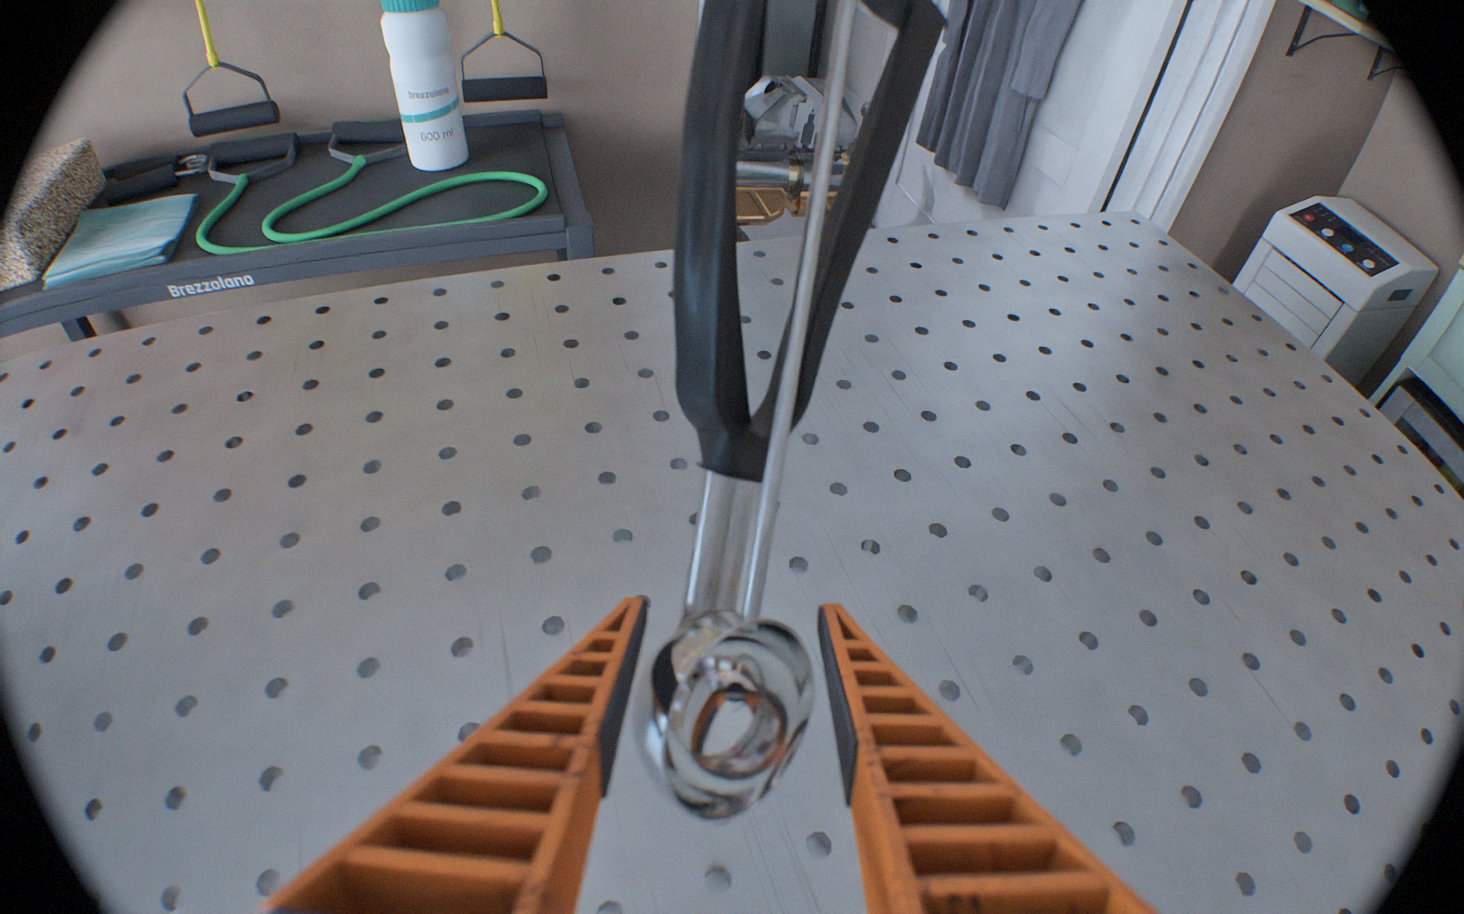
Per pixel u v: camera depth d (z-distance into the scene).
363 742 0.321
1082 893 0.074
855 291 0.626
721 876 0.306
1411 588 0.435
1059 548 0.438
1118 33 1.338
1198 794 0.333
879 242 0.693
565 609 0.381
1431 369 1.025
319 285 1.016
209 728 0.315
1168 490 0.483
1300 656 0.392
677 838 0.305
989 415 0.523
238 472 0.427
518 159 0.818
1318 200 1.367
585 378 0.516
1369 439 0.548
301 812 0.295
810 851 0.316
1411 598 0.428
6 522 0.379
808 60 2.896
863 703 0.116
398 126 0.818
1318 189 1.503
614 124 0.978
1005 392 0.543
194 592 0.365
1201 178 1.376
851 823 0.315
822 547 0.425
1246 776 0.338
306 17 0.753
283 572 0.381
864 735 0.104
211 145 0.760
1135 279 0.692
